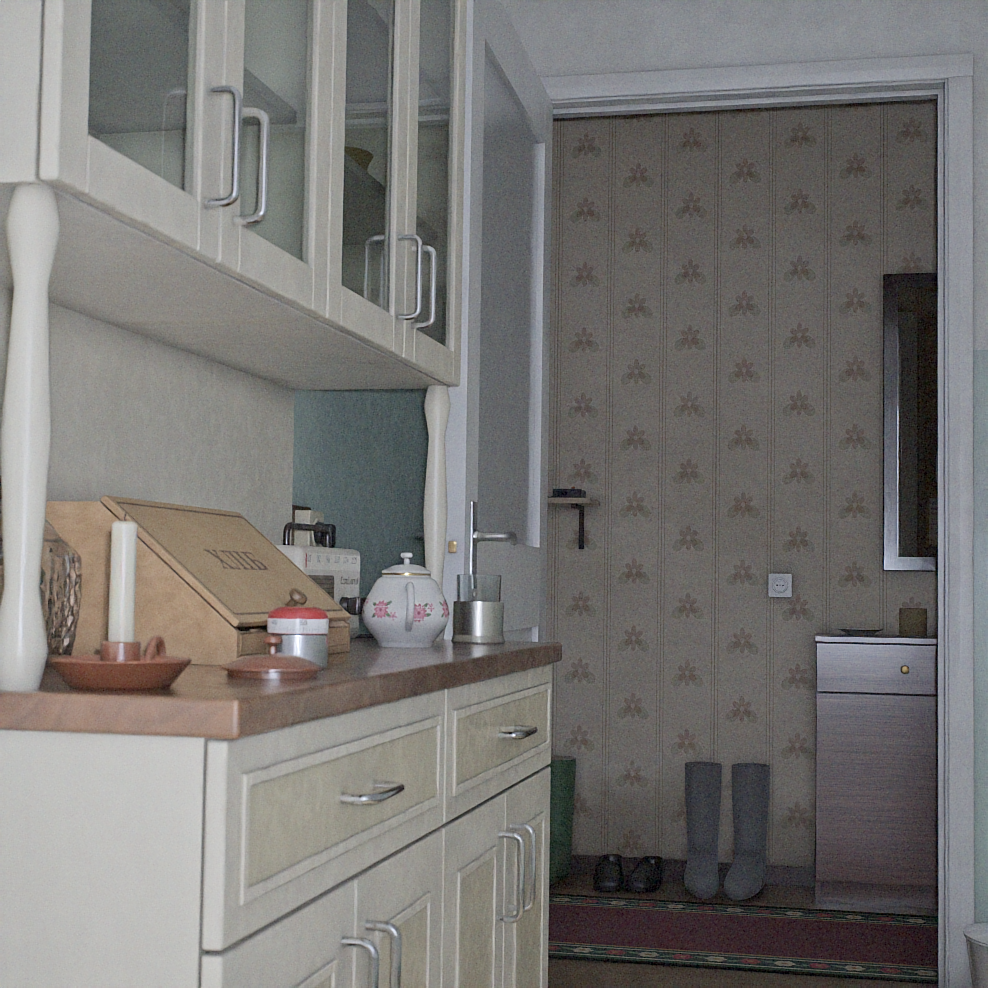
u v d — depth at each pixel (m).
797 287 5.164
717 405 5.199
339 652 1.979
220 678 1.428
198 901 1.188
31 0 1.263
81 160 1.291
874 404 5.088
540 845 2.378
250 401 2.406
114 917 1.202
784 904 4.738
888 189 5.118
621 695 5.212
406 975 1.668
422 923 1.730
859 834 4.730
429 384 2.495
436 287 2.248
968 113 3.386
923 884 4.682
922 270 5.079
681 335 5.239
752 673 5.123
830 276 5.143
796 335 5.156
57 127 1.254
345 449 2.925
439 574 2.489
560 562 5.283
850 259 5.132
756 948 4.126
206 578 1.699
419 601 2.180
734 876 4.817
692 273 5.243
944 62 3.403
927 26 3.429
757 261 5.198
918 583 5.025
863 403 5.096
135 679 1.257
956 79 3.396
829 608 5.081
